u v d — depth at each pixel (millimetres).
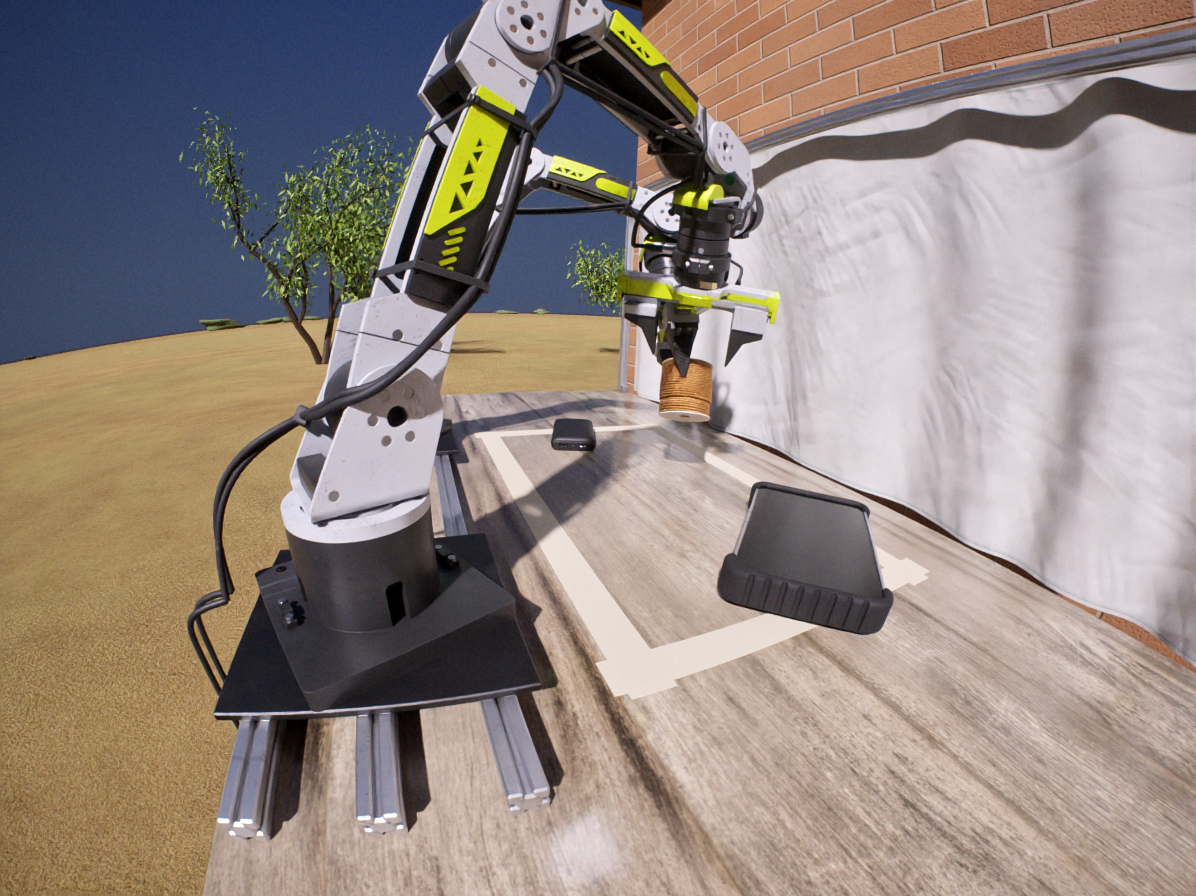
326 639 217
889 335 534
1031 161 286
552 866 144
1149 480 224
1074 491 298
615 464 669
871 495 816
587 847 154
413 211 254
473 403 1052
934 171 409
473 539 377
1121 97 162
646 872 142
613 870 143
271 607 234
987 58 387
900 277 502
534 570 385
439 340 237
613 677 265
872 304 549
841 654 278
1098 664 204
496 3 183
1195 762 93
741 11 865
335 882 118
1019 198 314
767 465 698
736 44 927
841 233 571
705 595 356
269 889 105
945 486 474
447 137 246
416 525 242
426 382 233
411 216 254
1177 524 200
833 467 647
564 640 299
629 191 543
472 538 379
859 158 510
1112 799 105
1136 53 124
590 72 309
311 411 227
